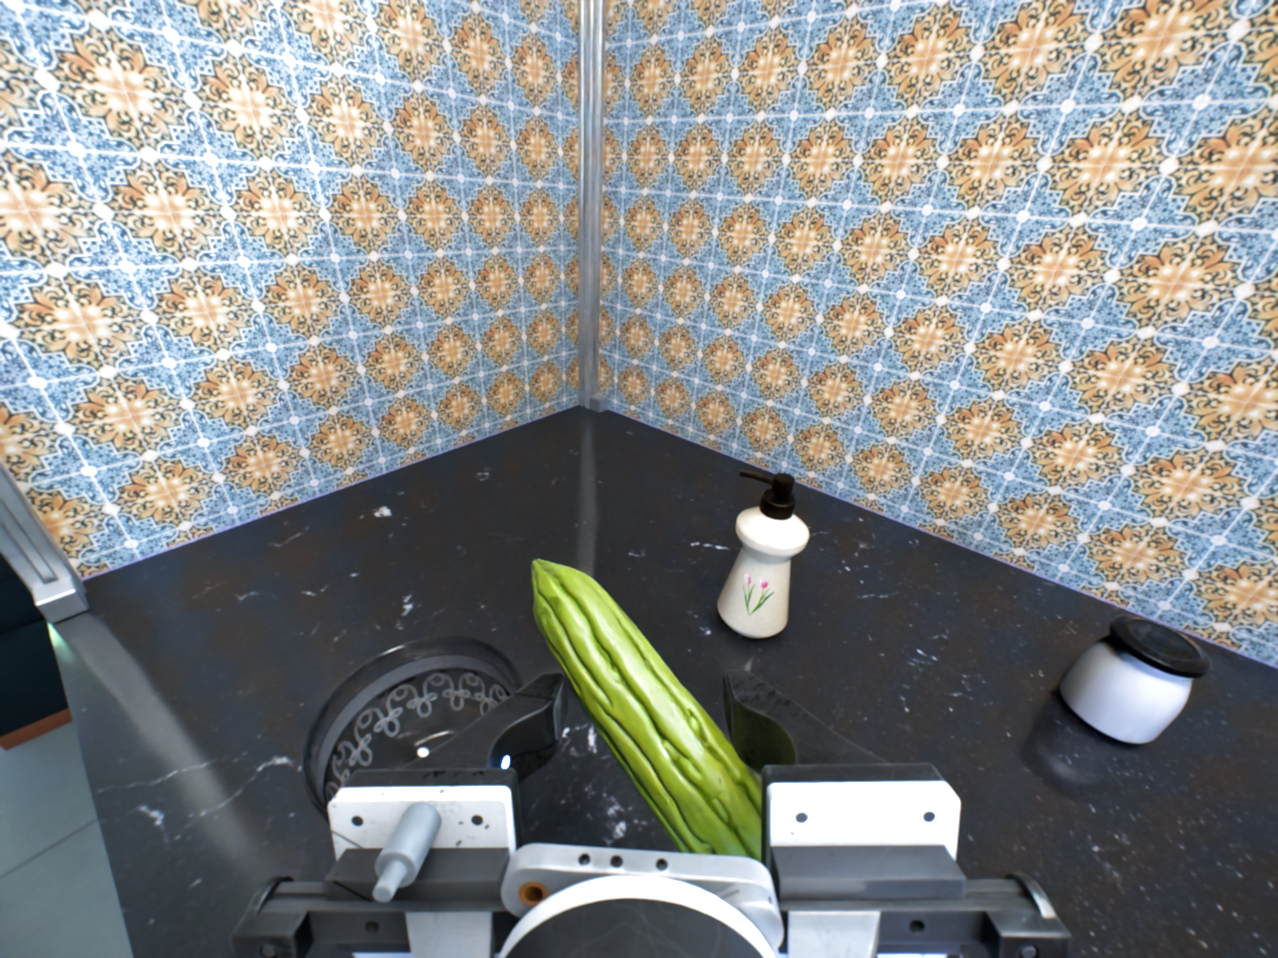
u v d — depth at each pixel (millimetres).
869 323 634
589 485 738
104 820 328
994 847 346
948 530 664
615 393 972
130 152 433
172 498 545
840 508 724
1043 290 517
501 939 109
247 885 303
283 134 507
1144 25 416
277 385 584
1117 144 449
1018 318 538
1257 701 468
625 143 763
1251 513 478
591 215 822
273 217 525
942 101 514
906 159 550
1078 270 494
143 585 511
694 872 96
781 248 671
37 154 396
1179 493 506
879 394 658
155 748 370
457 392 779
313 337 595
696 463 819
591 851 100
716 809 158
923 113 527
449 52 598
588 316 904
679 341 831
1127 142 445
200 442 546
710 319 779
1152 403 495
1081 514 564
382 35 541
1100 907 319
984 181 515
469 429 822
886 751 403
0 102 375
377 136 572
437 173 637
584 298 903
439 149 629
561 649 183
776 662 474
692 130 690
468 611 507
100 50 402
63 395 454
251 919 107
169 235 470
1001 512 615
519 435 871
